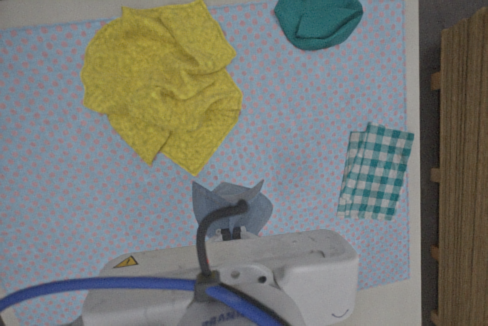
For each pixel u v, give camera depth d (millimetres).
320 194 648
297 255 189
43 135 529
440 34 1114
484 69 893
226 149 589
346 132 620
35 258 585
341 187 650
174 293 145
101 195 574
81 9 491
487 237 1000
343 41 557
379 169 650
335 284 161
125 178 572
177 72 488
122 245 607
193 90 499
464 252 1130
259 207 402
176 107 515
